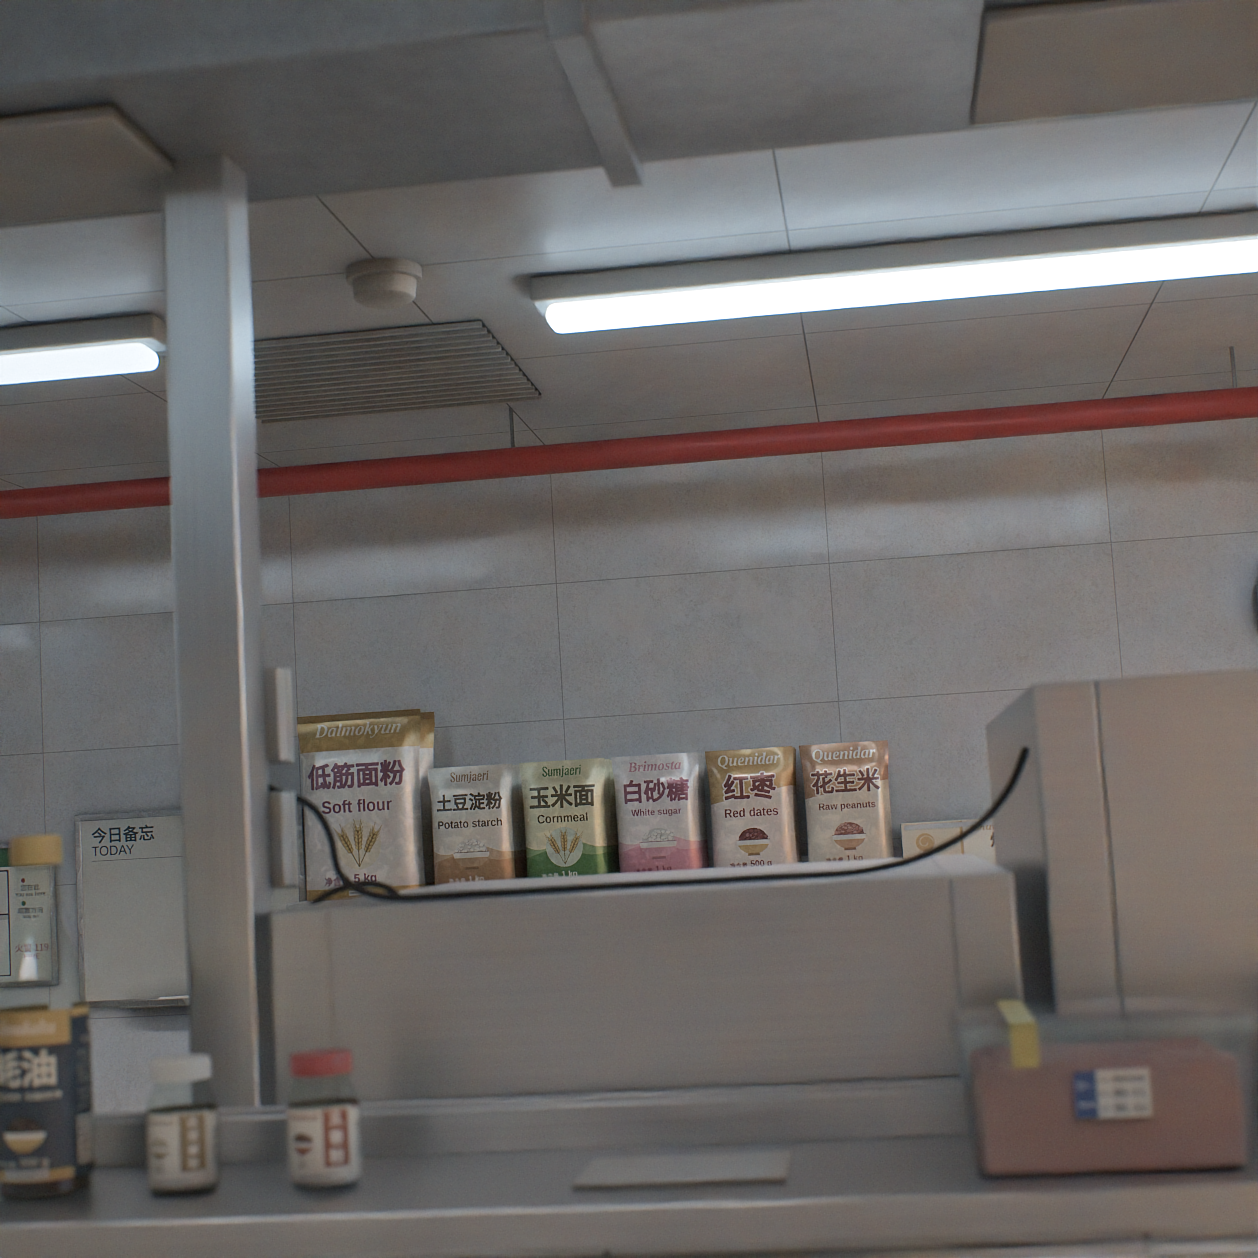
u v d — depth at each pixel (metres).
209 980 1.602
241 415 1.667
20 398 3.487
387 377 3.444
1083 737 1.534
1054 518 4.079
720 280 2.874
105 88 1.512
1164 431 4.066
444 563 4.241
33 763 4.321
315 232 2.646
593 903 1.572
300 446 4.048
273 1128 1.546
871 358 3.562
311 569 4.279
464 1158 1.504
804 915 1.549
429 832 4.093
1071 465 4.085
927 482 4.121
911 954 1.535
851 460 4.146
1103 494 4.070
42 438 3.826
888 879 1.543
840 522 4.137
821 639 4.118
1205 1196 1.232
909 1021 1.530
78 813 4.296
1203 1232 1.460
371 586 4.258
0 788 4.325
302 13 1.475
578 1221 1.282
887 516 4.125
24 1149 1.412
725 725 4.128
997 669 4.064
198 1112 1.417
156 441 3.917
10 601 4.364
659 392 3.741
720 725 4.129
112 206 1.752
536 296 2.908
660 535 4.185
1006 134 2.416
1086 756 1.532
